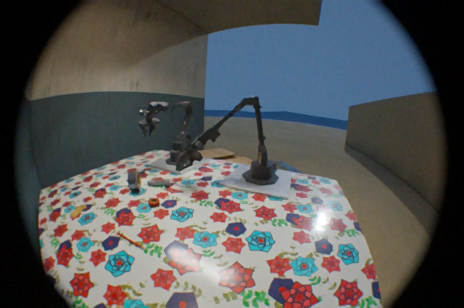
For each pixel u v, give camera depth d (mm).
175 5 1482
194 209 552
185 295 219
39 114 488
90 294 120
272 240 403
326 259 298
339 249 319
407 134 2077
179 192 669
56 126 733
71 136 940
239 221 496
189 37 2254
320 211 529
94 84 1061
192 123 3015
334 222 448
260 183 746
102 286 162
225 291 241
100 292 143
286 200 629
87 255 223
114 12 793
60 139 808
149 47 1589
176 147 1031
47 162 665
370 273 190
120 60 1265
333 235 385
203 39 2645
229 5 1635
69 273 130
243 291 241
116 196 558
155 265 284
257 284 258
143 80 1716
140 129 1886
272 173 824
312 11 1389
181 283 249
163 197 613
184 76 2481
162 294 208
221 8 1729
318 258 308
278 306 194
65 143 877
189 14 1846
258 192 682
